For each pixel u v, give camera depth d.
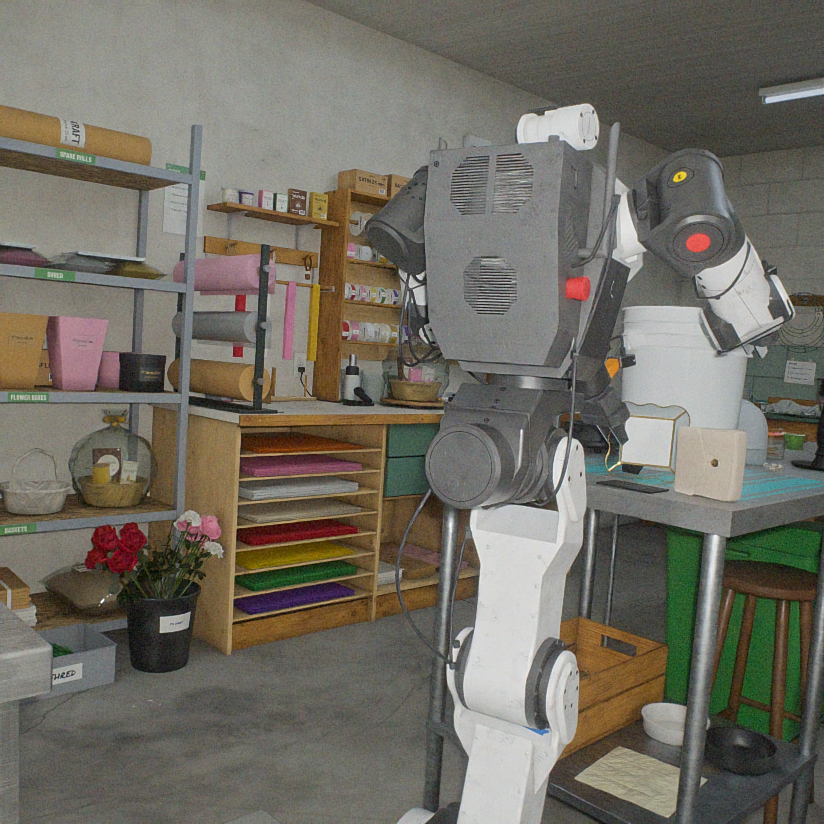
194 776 2.108
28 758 2.129
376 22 3.896
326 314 3.850
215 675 2.770
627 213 1.136
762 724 2.357
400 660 3.022
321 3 3.711
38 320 2.714
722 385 1.807
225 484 2.954
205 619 3.066
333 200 3.812
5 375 2.674
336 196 3.795
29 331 2.700
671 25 3.689
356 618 3.399
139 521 2.923
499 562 1.275
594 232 1.131
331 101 3.850
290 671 2.851
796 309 5.525
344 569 3.320
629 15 3.617
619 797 1.644
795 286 5.529
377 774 2.185
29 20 2.913
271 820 1.934
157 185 3.119
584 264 1.138
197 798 2.005
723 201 1.079
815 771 2.326
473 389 1.183
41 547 3.132
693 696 1.459
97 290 3.188
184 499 3.183
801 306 5.500
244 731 2.380
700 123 5.145
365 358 4.121
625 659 2.170
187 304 2.969
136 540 2.623
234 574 2.944
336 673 2.861
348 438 3.531
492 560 1.281
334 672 2.868
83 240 3.132
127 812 1.920
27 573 3.104
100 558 2.651
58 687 2.511
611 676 1.907
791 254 5.548
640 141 5.619
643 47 3.976
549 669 1.237
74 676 2.546
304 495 3.148
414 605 3.623
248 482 3.165
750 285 1.193
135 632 2.739
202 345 3.521
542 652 1.245
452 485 1.089
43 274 2.616
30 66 2.934
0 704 0.643
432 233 1.136
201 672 2.787
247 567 3.016
